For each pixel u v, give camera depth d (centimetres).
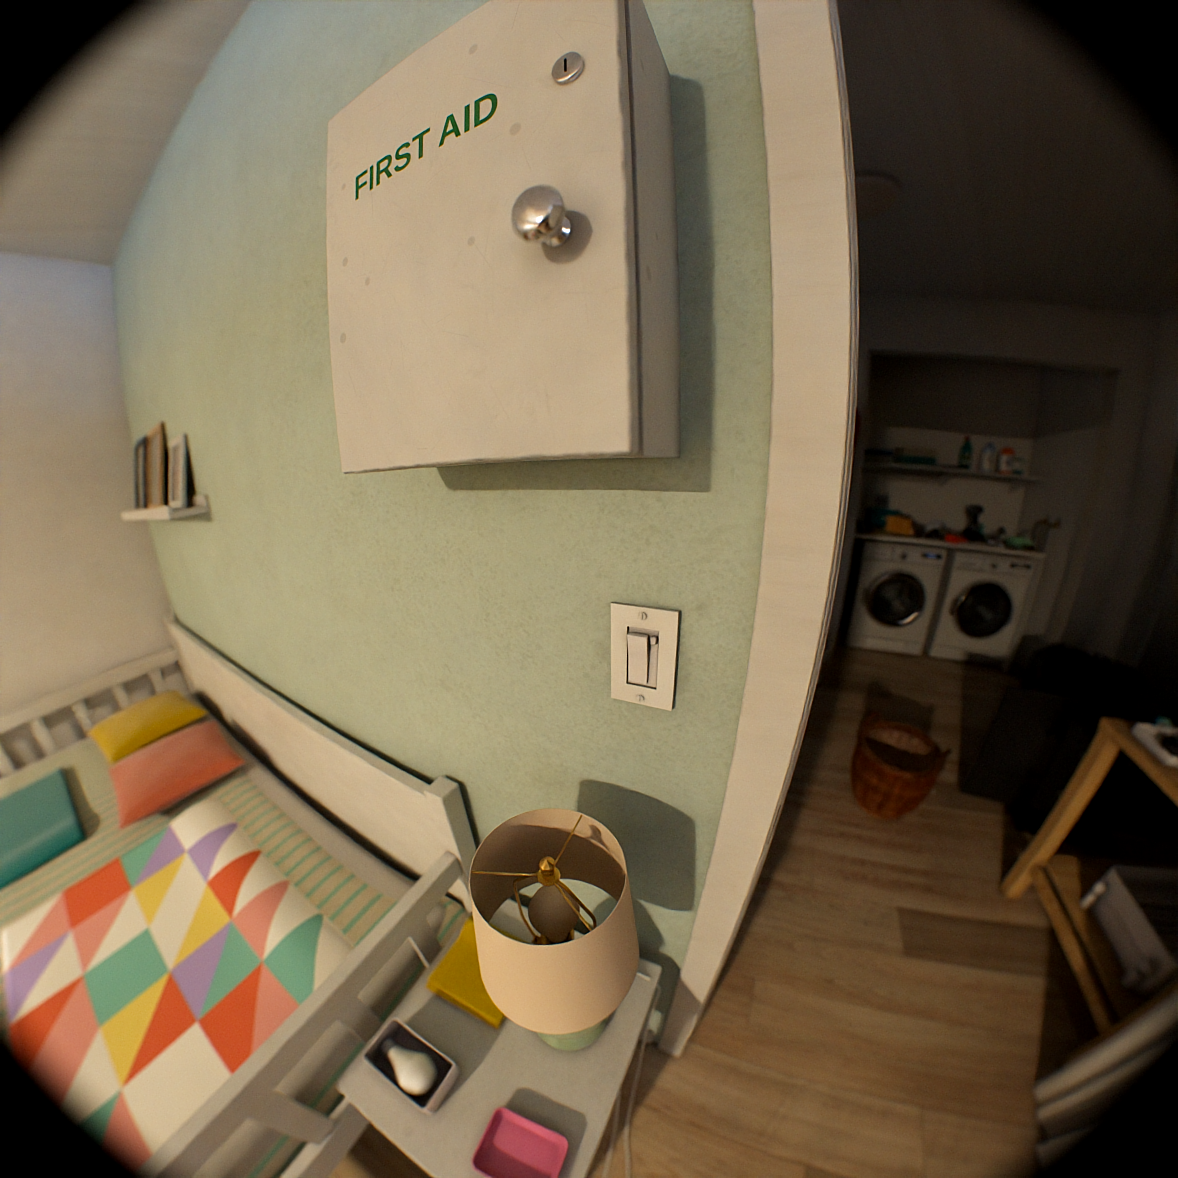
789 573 31.5
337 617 66.8
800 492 29.3
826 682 236.9
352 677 71.0
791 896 110.5
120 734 98.5
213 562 95.0
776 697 35.0
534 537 42.7
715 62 20.8
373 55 31.1
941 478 263.2
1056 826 78.5
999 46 38.6
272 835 83.6
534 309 22.2
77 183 56.4
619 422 22.3
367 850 93.6
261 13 34.9
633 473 35.9
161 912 55.4
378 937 48.8
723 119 22.5
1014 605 211.3
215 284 59.6
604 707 45.6
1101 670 127.9
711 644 37.6
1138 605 138.0
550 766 53.0
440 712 60.5
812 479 28.6
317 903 68.6
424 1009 46.7
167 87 44.3
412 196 22.9
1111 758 68.0
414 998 48.1
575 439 23.8
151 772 84.7
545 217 17.2
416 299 25.5
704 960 52.1
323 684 78.8
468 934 58.7
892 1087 54.5
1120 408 135.9
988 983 69.1
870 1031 67.7
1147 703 141.4
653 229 22.1
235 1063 35.9
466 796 65.7
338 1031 46.2
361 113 22.1
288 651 83.3
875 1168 40.9
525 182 19.6
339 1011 40.3
